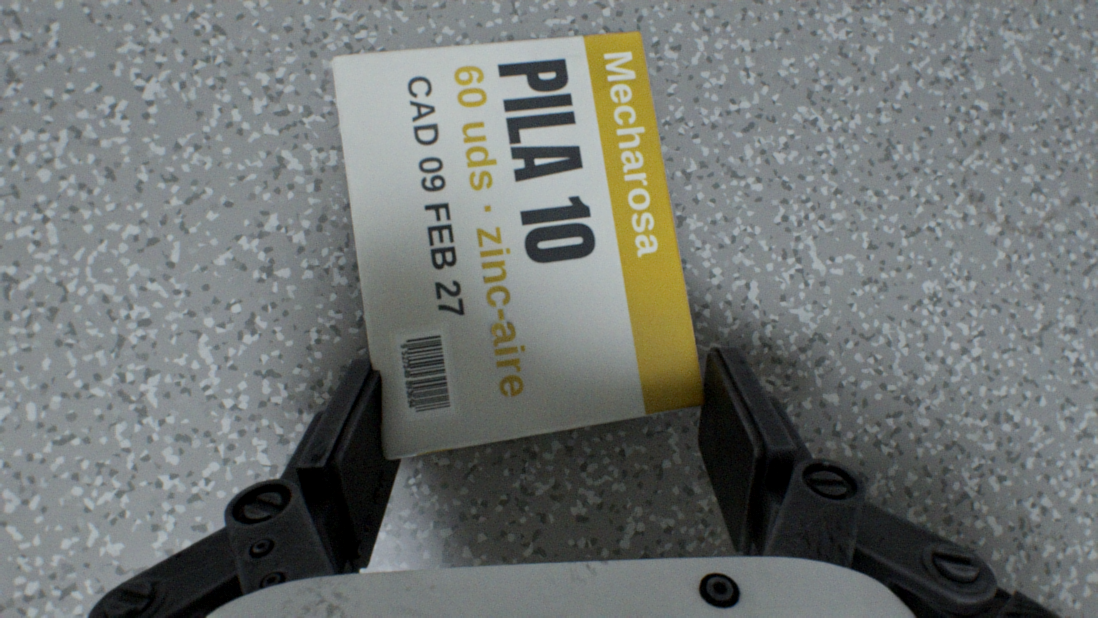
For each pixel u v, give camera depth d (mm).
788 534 96
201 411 181
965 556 96
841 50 218
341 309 188
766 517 113
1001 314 215
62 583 172
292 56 194
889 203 214
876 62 219
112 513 175
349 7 198
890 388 207
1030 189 221
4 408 174
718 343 201
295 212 190
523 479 190
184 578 96
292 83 193
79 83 186
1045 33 229
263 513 101
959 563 96
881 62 219
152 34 190
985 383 211
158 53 189
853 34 219
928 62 221
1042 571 207
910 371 209
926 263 213
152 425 179
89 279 181
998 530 207
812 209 210
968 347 212
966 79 223
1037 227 220
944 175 218
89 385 178
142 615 89
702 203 206
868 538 102
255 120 191
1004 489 208
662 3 211
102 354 179
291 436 183
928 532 103
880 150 216
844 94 216
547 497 190
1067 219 222
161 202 185
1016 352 214
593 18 208
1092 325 219
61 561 172
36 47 185
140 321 181
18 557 171
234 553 93
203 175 187
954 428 208
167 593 93
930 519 204
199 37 191
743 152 209
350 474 115
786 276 207
